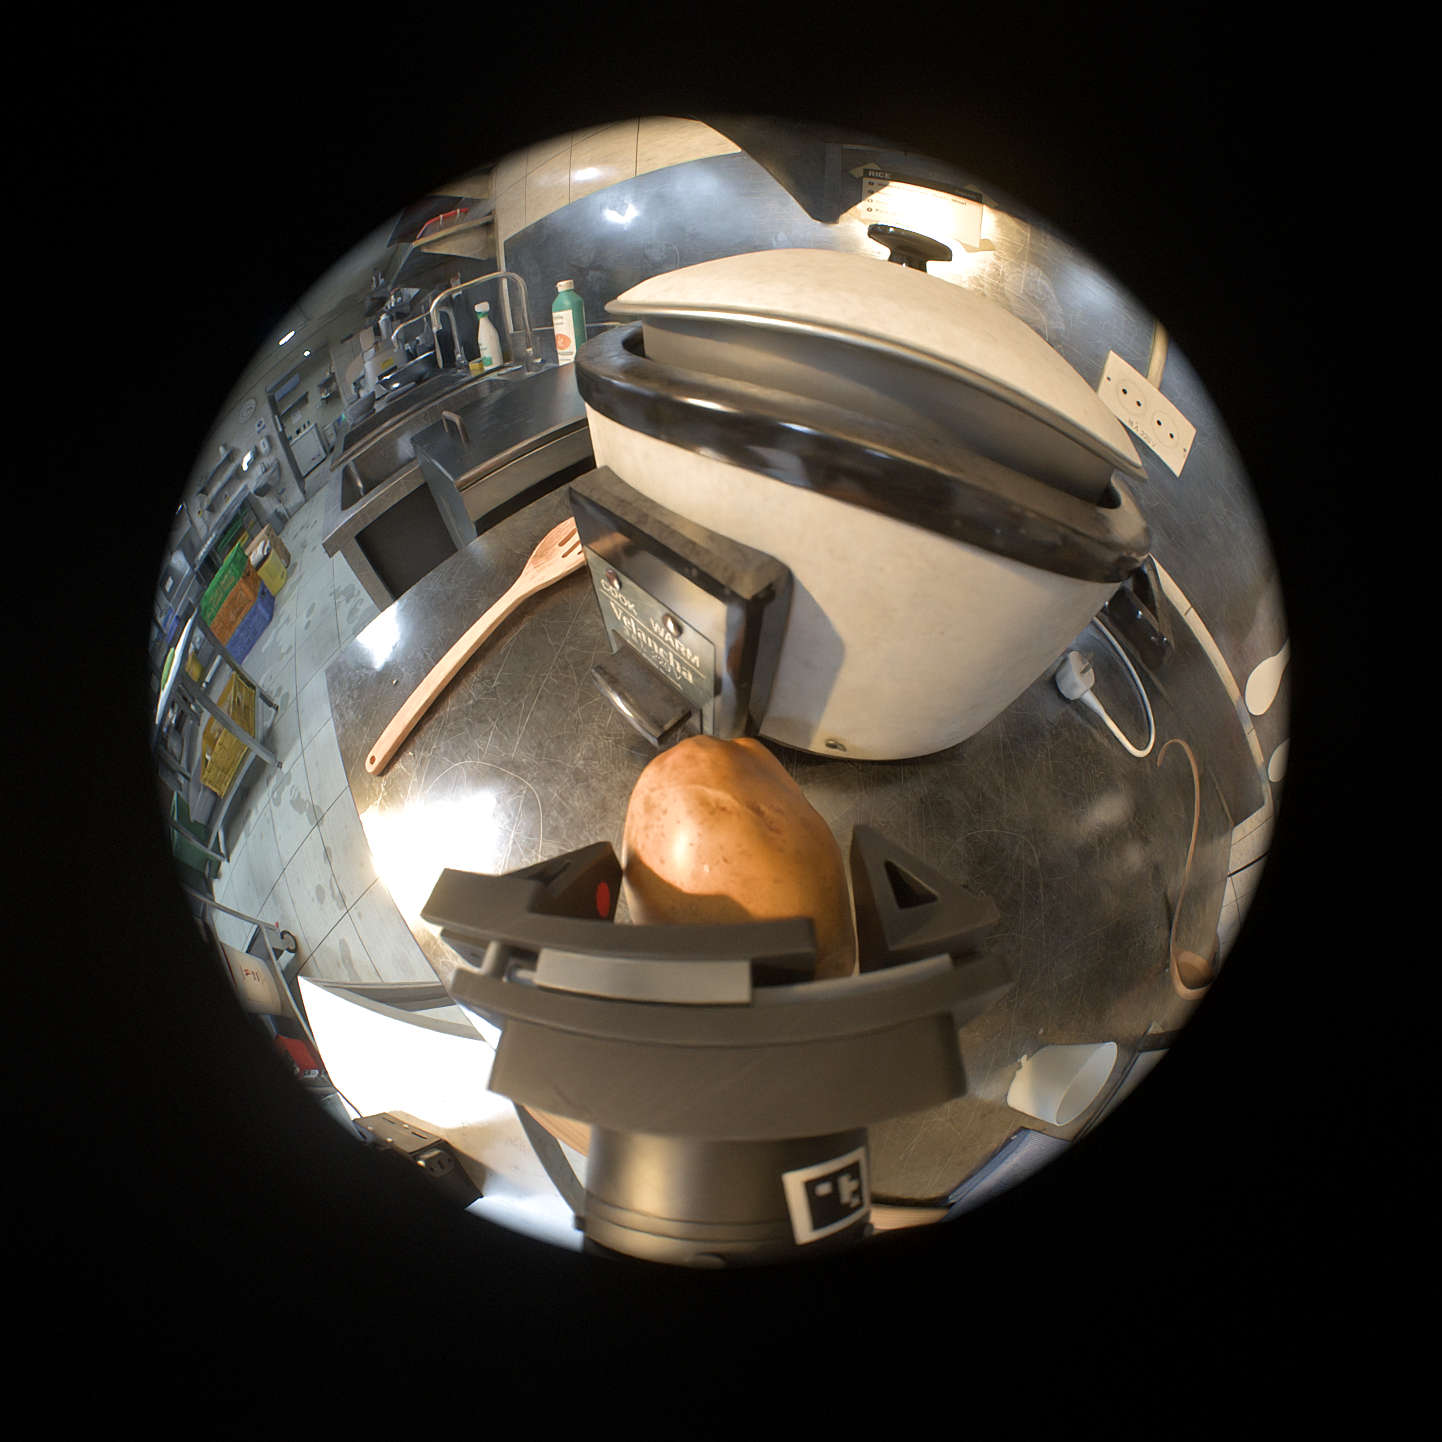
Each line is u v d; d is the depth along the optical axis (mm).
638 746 248
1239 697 146
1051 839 210
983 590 101
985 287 182
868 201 155
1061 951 164
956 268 184
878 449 77
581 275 491
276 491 1963
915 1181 72
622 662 209
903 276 72
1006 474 79
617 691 199
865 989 55
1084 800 223
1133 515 95
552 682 269
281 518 2256
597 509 141
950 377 64
